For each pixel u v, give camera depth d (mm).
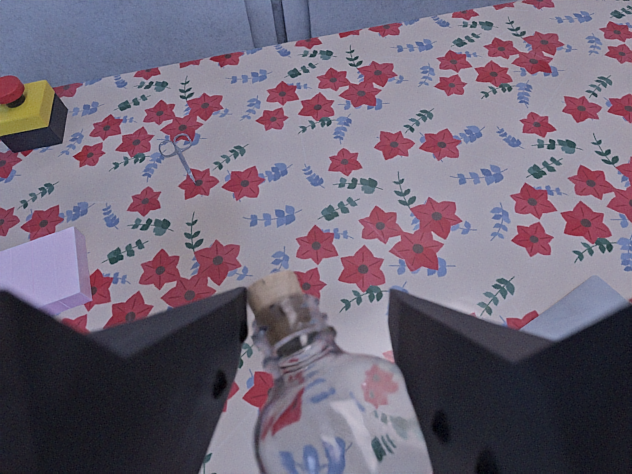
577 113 529
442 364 74
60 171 543
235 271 452
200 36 818
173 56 844
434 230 459
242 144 543
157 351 61
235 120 566
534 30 615
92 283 457
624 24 608
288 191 500
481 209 468
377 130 538
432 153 513
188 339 72
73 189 526
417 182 493
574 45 593
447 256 442
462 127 530
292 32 861
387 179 498
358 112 556
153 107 591
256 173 517
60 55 799
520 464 52
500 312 408
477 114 540
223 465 359
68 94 619
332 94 577
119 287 452
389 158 514
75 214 506
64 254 450
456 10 867
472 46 607
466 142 518
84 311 441
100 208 508
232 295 97
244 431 372
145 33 793
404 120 543
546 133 516
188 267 458
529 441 50
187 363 72
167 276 455
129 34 789
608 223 448
